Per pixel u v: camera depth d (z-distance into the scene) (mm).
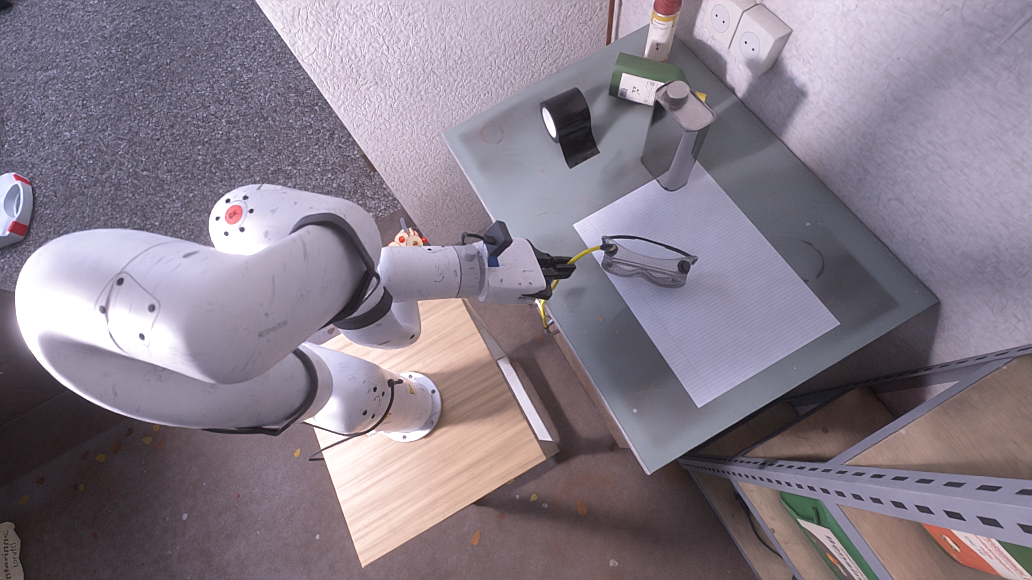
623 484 1496
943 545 580
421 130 1256
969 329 748
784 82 833
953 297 745
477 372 828
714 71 985
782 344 774
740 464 943
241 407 364
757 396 752
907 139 683
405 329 575
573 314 840
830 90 757
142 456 1745
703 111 738
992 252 654
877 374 1004
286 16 848
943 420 642
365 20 926
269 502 1624
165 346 254
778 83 846
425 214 1600
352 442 814
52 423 1843
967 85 579
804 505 886
